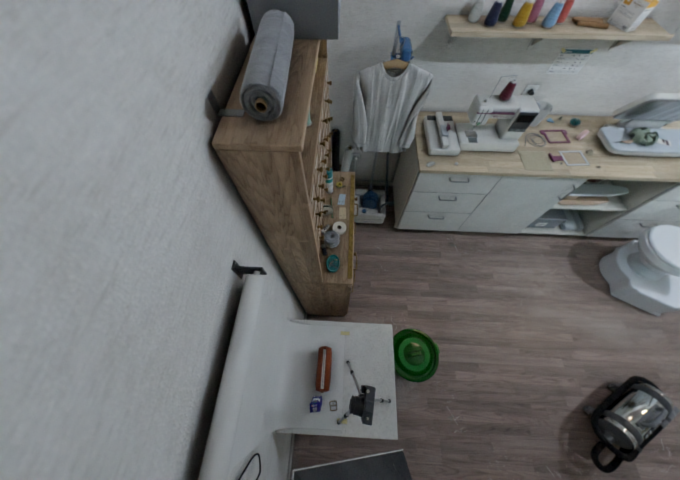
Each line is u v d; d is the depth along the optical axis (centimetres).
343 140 226.2
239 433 70.6
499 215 212.5
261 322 86.0
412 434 174.5
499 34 134.2
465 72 170.9
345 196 160.1
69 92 27.0
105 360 32.5
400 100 148.9
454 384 188.5
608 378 189.9
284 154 54.7
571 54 158.4
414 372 157.1
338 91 186.8
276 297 115.7
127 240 35.0
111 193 32.3
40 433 25.7
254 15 68.1
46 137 25.1
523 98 155.9
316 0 64.9
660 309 204.9
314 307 187.5
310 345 134.5
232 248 68.0
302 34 71.6
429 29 150.7
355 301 217.8
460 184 180.8
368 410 82.8
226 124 55.7
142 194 37.3
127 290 35.4
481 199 194.7
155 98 39.0
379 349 133.6
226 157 56.4
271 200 70.0
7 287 22.7
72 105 27.4
